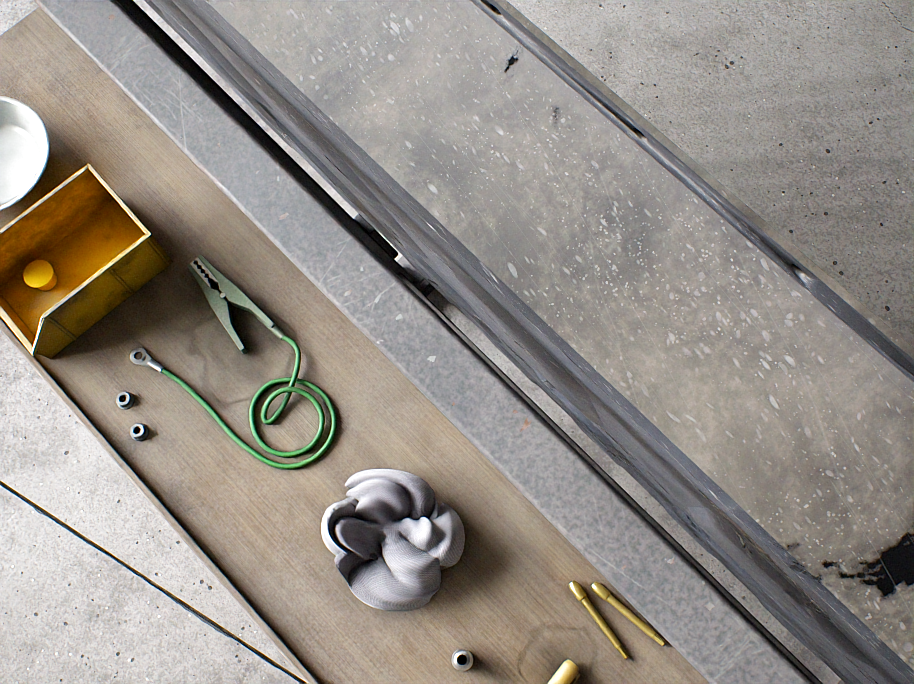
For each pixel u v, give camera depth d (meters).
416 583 0.918
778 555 0.367
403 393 1.006
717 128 2.048
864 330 0.337
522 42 0.382
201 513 0.975
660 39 2.115
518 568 0.952
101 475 1.861
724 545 0.611
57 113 1.112
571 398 0.645
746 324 0.362
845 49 2.097
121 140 1.100
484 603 0.943
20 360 1.933
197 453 0.992
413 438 0.992
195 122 0.494
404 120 0.403
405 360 0.457
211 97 0.496
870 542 0.348
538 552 0.956
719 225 0.363
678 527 1.808
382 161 0.406
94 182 1.031
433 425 0.996
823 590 0.356
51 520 1.838
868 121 2.045
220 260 1.054
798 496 0.356
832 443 0.352
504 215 0.390
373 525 0.942
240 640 1.774
